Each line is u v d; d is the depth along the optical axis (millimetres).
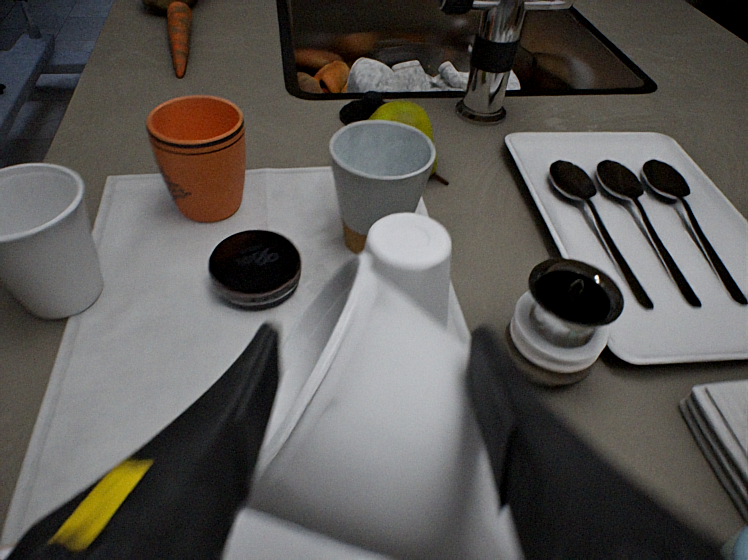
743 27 2606
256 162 555
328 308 188
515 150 580
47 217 406
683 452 358
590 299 350
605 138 604
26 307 408
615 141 605
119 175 525
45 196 396
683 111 688
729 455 342
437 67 1008
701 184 554
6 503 310
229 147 435
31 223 403
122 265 443
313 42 1041
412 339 139
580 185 544
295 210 505
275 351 135
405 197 411
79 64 2268
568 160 582
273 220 492
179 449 90
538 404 104
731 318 436
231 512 99
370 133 448
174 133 475
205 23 787
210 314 413
